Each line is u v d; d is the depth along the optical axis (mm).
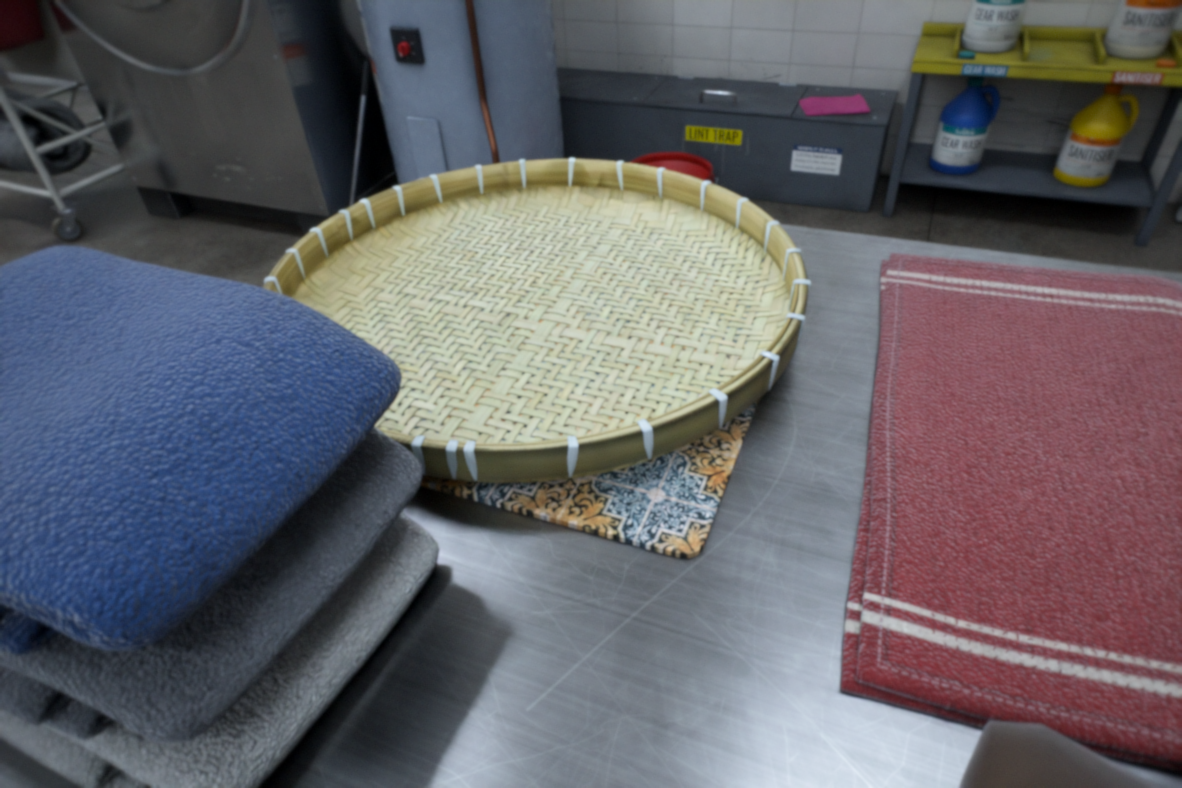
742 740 335
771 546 416
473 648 377
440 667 370
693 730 339
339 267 650
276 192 2584
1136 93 2437
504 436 487
